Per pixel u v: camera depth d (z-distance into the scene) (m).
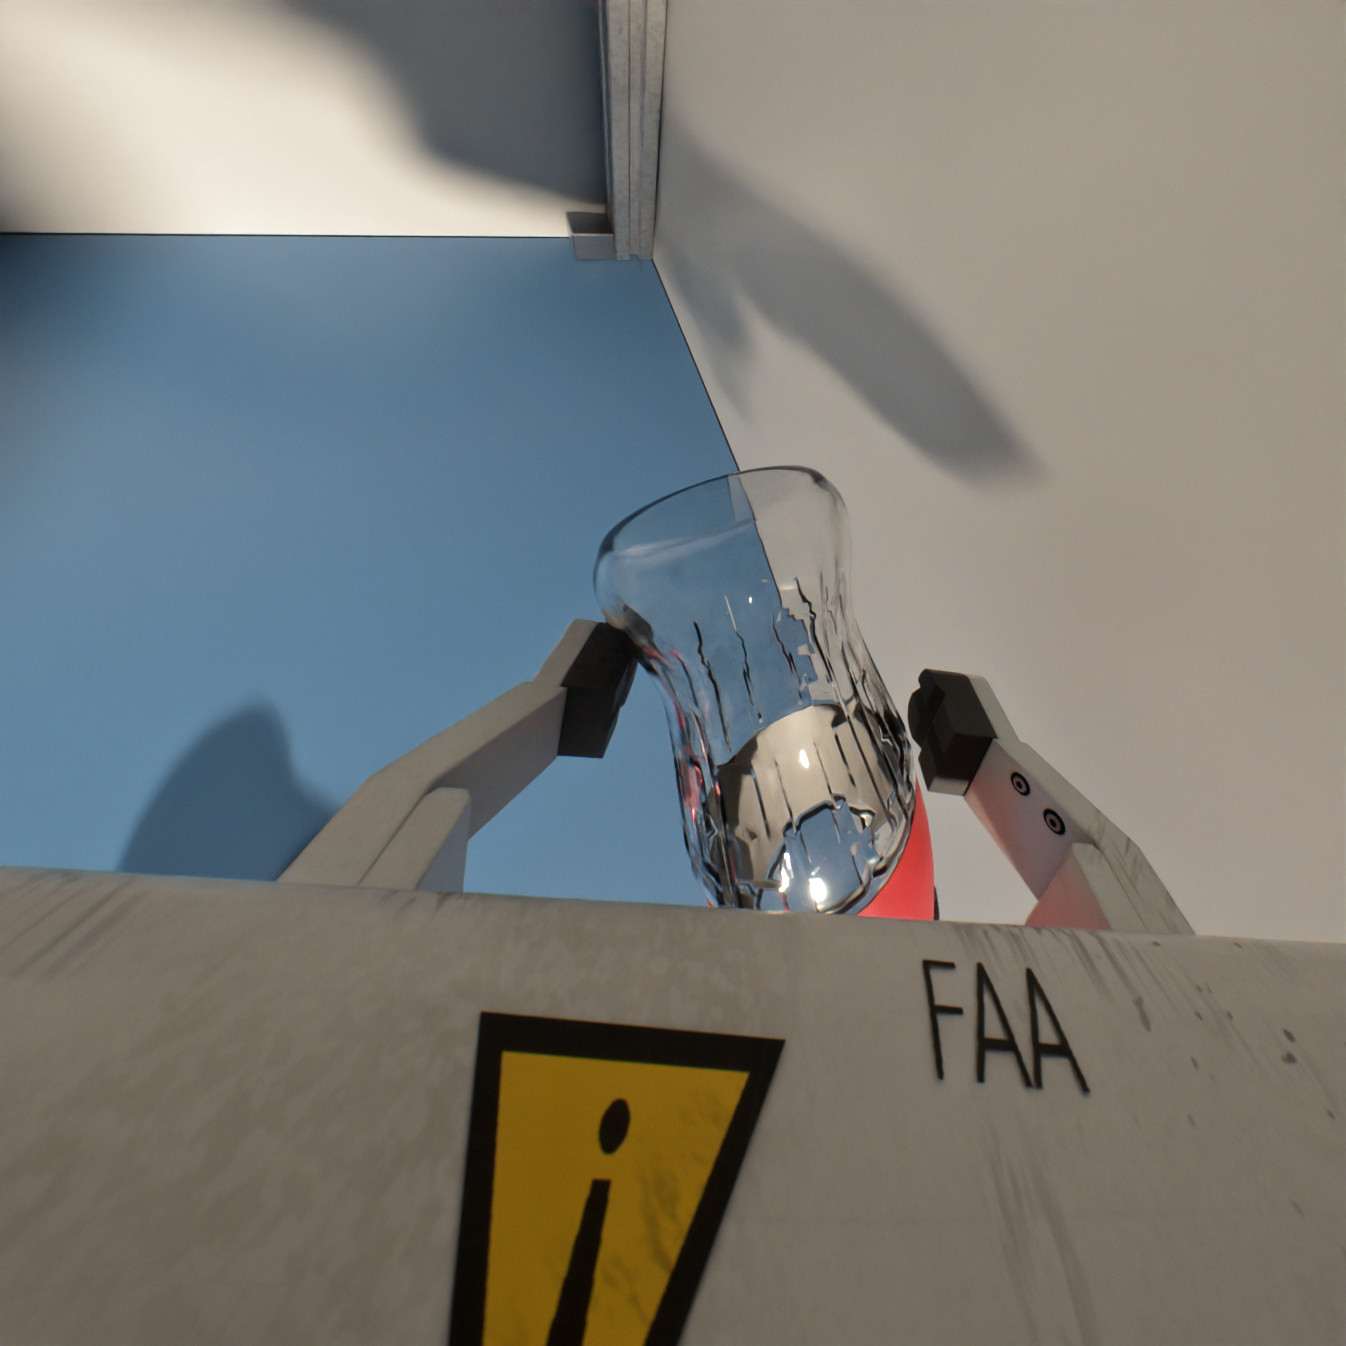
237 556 0.245
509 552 0.291
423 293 0.366
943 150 0.135
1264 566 0.091
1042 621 0.143
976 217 0.130
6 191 0.269
